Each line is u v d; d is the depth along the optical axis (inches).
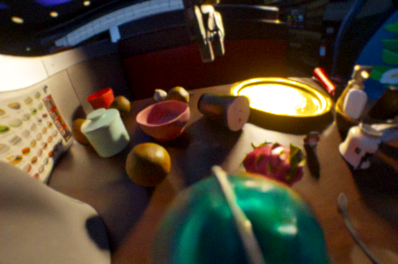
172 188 9.66
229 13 35.35
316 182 8.09
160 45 36.55
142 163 7.64
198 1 8.07
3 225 2.94
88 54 21.57
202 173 10.36
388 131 8.17
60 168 12.74
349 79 51.18
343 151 9.07
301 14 93.36
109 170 11.77
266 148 7.29
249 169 7.49
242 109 12.91
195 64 39.75
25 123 9.22
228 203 2.44
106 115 12.69
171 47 37.54
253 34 36.64
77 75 19.33
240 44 37.33
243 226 2.01
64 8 98.24
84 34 157.01
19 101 8.74
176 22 35.98
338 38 69.56
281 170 5.58
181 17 35.22
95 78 24.86
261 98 18.80
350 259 4.24
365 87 43.88
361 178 6.99
